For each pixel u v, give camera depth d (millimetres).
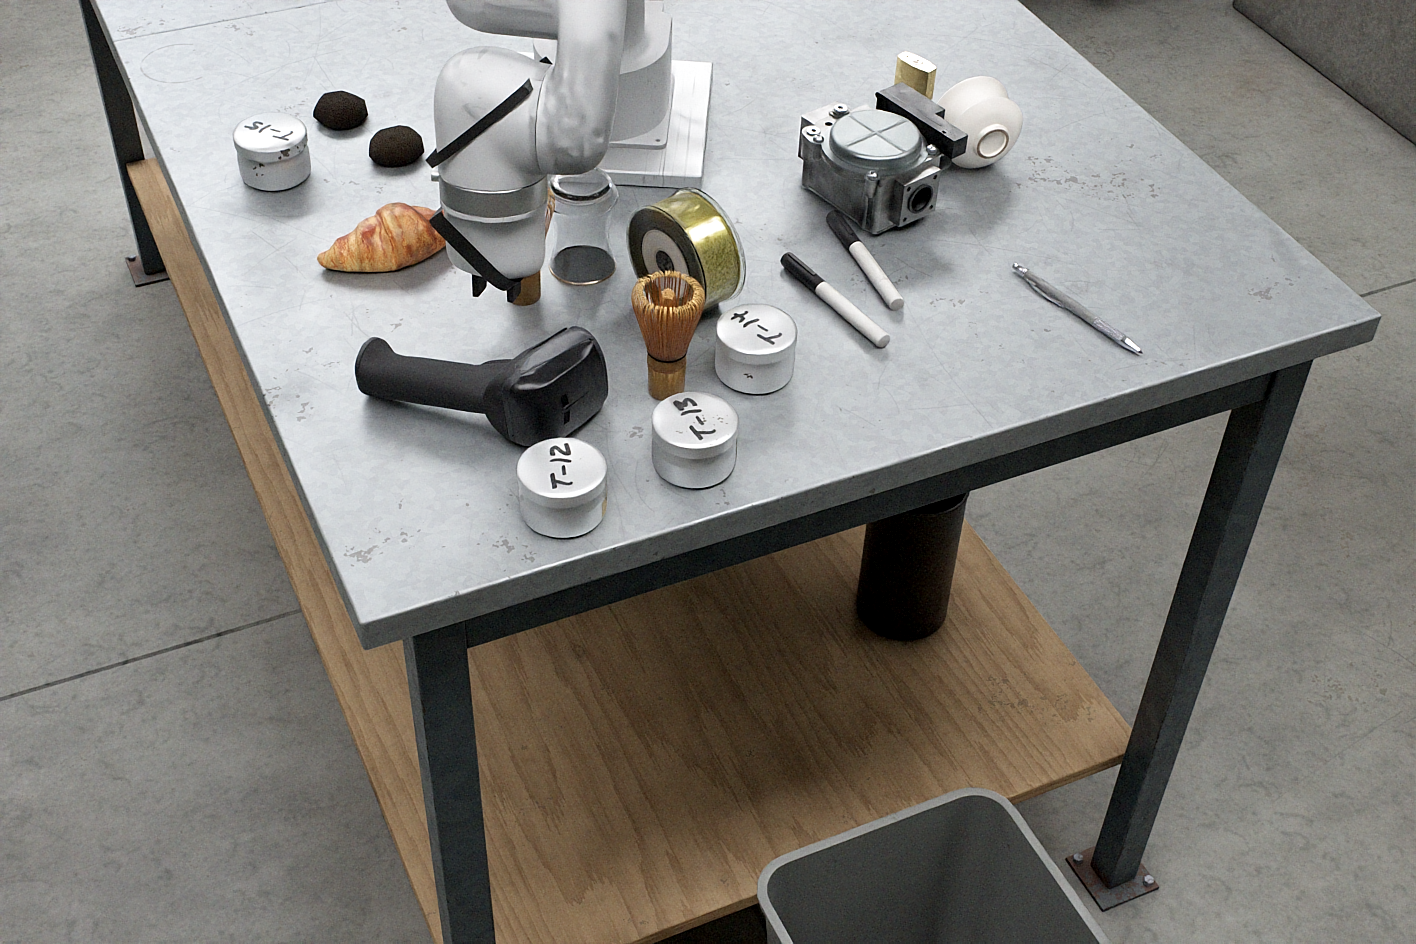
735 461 1351
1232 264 1565
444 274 1517
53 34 3436
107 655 2313
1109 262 1561
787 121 1710
